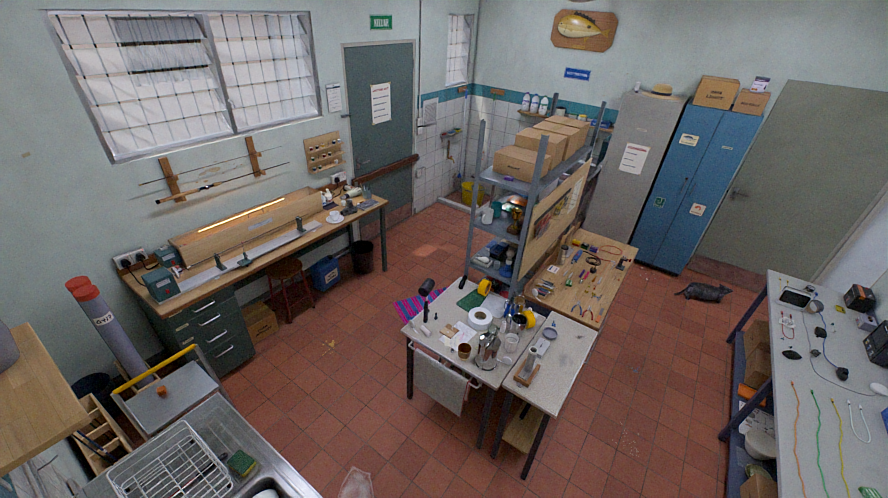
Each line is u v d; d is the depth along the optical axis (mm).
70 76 1928
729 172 3437
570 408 2758
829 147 3211
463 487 2271
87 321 2383
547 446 2512
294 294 3624
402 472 2324
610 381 2978
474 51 4802
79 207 2140
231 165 2778
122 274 2432
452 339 2284
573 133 2615
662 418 2728
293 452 2387
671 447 2548
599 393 2879
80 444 1780
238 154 2791
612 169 4038
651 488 2321
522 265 2498
